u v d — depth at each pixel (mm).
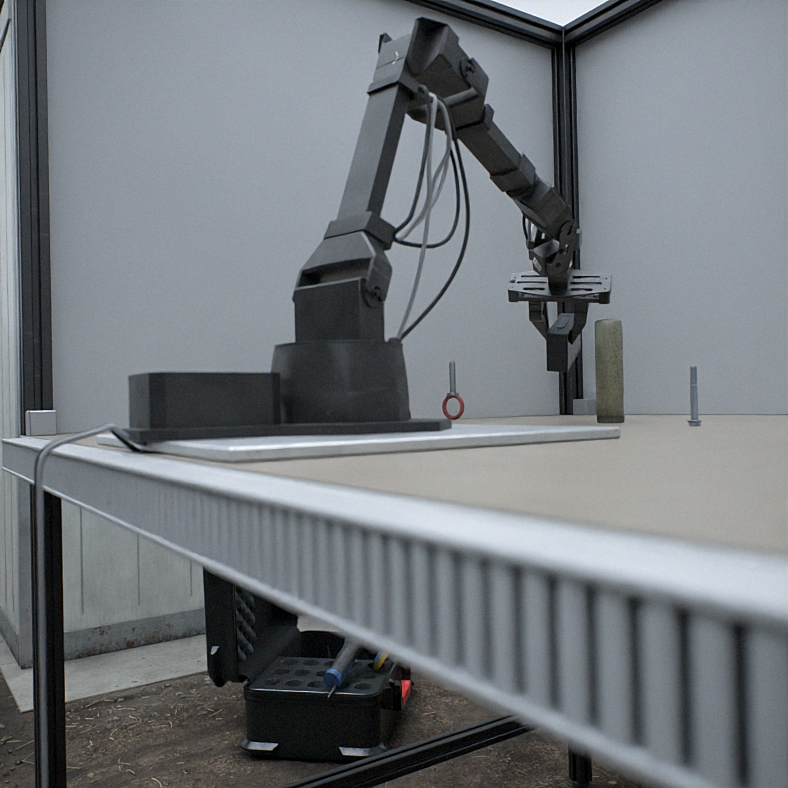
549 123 1772
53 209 1171
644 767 164
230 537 368
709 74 1483
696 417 919
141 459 579
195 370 1291
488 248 1661
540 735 2031
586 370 1754
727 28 1451
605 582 172
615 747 171
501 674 203
